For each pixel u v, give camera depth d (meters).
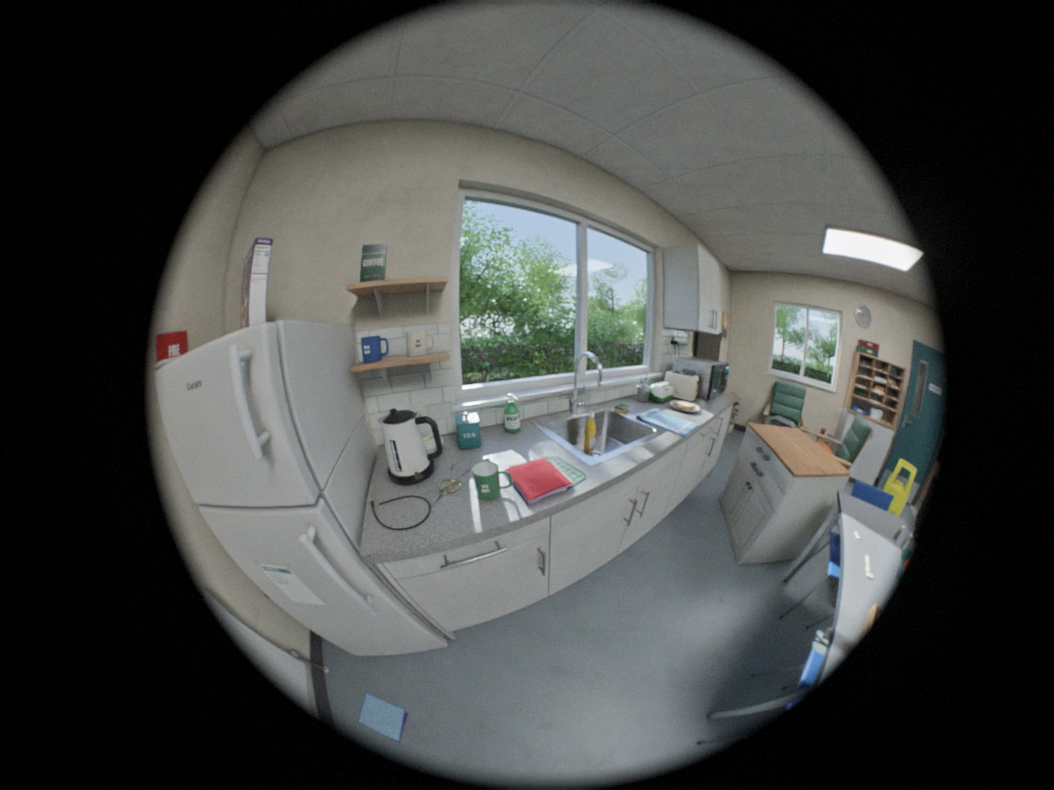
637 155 0.825
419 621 0.452
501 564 0.597
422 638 0.441
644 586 0.923
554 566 0.754
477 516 0.527
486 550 0.550
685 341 1.943
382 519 0.448
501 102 0.454
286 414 0.223
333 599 0.253
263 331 0.157
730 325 2.750
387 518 0.457
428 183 0.638
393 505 0.510
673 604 0.752
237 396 0.111
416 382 0.868
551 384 1.322
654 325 1.726
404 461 0.603
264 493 0.171
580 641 0.638
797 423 1.818
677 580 0.905
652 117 0.469
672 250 1.429
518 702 0.295
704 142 0.513
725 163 0.601
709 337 2.161
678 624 0.616
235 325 0.287
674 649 0.476
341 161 0.353
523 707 0.269
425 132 0.499
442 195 0.694
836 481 0.478
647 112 0.444
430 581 0.471
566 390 1.256
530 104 0.484
